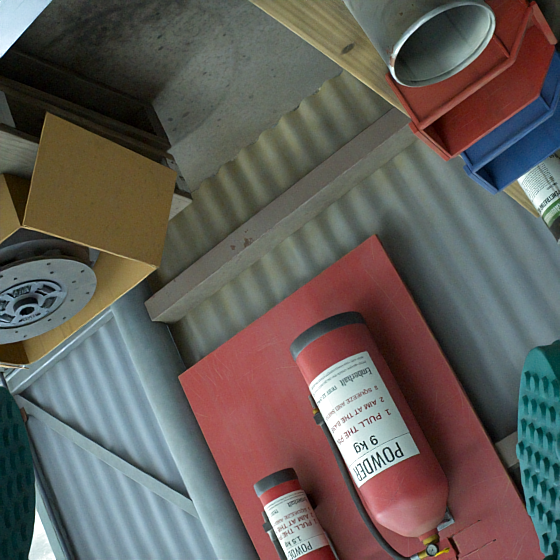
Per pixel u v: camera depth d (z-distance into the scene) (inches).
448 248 84.61
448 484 71.95
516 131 38.14
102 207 70.21
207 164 98.09
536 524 4.83
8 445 4.84
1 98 63.54
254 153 97.76
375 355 75.42
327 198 89.61
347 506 80.55
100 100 79.38
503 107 35.87
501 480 73.27
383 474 70.53
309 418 83.92
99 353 113.48
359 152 85.95
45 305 74.76
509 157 42.00
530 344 78.88
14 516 4.76
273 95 92.08
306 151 93.85
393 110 84.58
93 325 111.96
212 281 94.61
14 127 62.76
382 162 87.97
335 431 74.10
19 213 63.76
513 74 35.84
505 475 73.15
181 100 86.15
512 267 80.39
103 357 113.22
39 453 117.06
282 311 87.09
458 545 74.38
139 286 98.68
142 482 105.96
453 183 84.68
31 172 66.77
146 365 94.70
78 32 71.69
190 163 96.45
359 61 33.25
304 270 92.02
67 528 112.89
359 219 90.11
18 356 82.52
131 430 109.11
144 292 98.55
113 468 110.30
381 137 84.89
